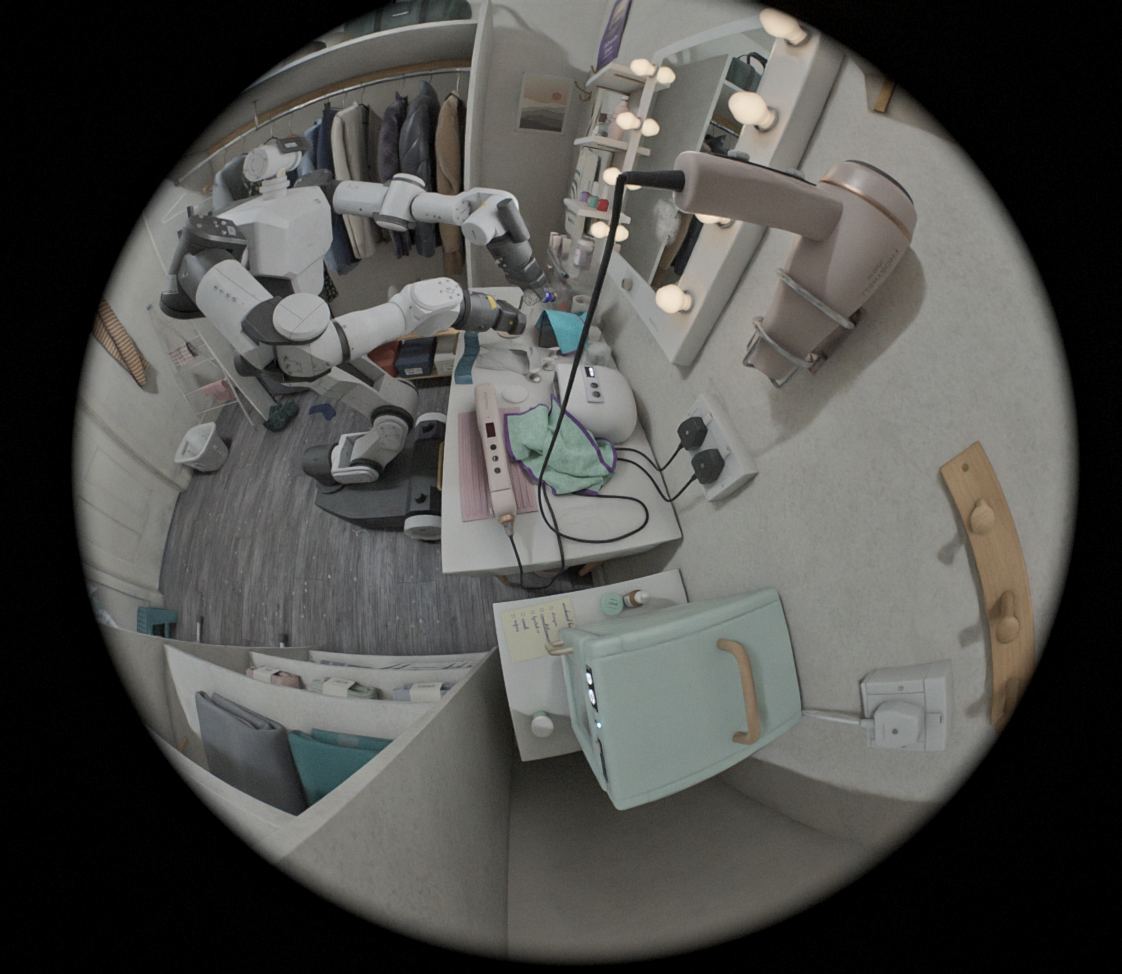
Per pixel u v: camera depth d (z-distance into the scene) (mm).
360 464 871
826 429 226
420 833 79
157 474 519
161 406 520
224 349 719
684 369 468
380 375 696
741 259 269
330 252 663
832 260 115
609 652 209
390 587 959
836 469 218
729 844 134
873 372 163
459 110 429
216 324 146
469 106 371
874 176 51
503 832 220
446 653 878
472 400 586
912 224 56
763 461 321
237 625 610
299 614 774
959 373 81
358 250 713
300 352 236
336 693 394
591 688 199
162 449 555
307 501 1038
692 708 186
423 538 1061
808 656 228
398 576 991
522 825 267
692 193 102
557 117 669
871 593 168
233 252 138
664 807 278
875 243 83
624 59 261
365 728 235
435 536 1084
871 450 177
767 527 317
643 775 148
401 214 387
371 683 478
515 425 560
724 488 358
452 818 132
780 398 282
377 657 737
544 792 390
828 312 140
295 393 1343
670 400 526
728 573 392
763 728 173
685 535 511
